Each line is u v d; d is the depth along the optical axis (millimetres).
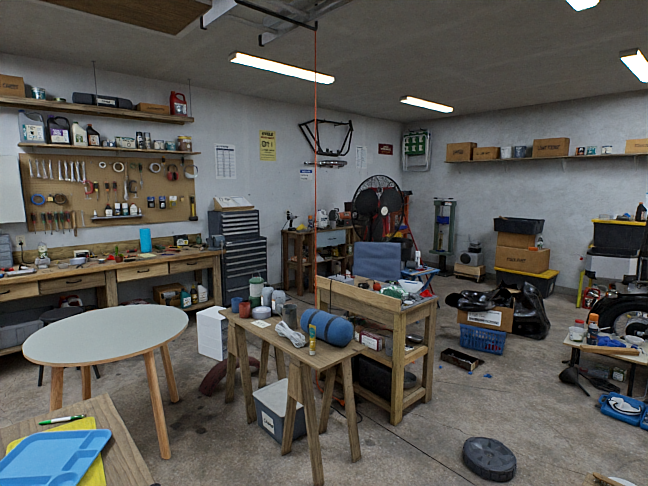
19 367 3338
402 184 7500
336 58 3464
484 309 3506
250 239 4721
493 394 2918
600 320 3512
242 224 4726
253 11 2503
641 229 4357
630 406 2677
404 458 2245
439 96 5024
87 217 3878
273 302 2589
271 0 1835
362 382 2788
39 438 1177
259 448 2329
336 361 1952
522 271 5432
